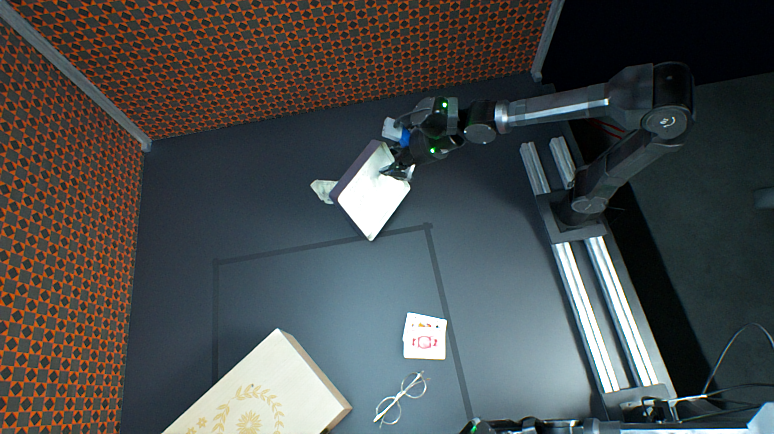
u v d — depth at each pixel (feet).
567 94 2.132
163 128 3.824
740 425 1.485
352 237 3.402
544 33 3.468
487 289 3.154
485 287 3.161
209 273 3.381
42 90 2.823
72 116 3.059
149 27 2.887
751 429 1.455
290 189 3.621
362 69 3.548
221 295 3.301
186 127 3.860
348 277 3.276
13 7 2.618
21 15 2.672
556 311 3.052
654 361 2.882
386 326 3.107
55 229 2.728
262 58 3.279
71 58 3.013
